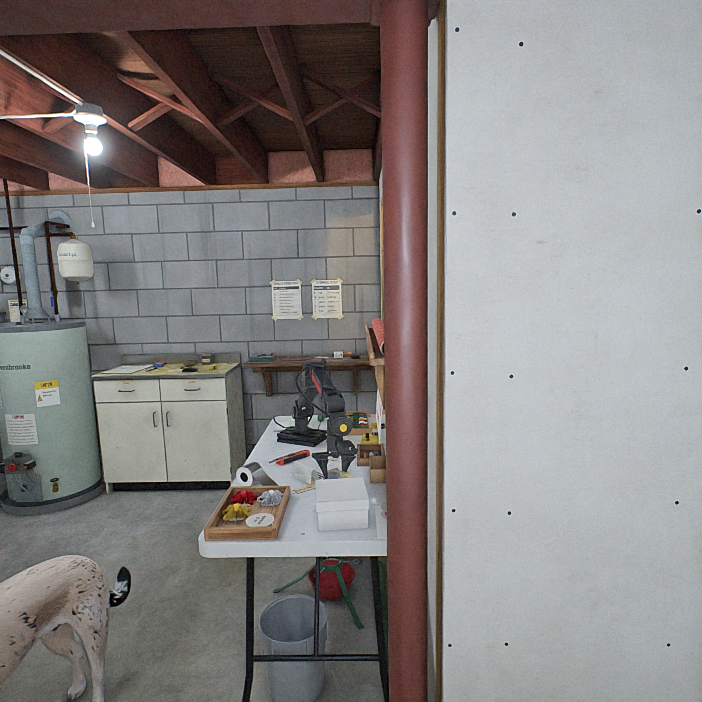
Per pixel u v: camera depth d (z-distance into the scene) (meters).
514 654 0.990
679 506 0.935
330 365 3.212
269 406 3.560
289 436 2.026
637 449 0.919
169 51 1.619
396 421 0.938
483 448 0.925
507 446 0.923
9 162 3.030
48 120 2.198
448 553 0.959
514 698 1.006
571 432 0.916
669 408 0.906
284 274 3.411
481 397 0.910
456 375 0.904
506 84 0.826
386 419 0.964
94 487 3.265
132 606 2.104
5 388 2.911
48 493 3.028
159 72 1.575
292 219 3.352
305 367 1.756
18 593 1.361
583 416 0.911
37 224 3.136
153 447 3.179
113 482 3.302
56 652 1.571
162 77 1.613
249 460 1.852
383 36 0.851
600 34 0.811
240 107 2.121
